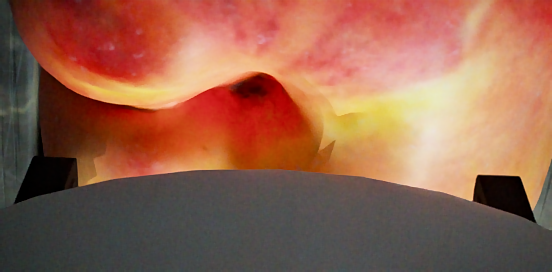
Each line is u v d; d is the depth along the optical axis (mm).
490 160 157
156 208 76
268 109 162
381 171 152
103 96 157
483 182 113
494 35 145
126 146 159
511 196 111
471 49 144
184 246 71
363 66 142
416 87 145
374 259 71
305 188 80
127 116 160
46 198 83
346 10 139
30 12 151
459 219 79
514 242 78
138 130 159
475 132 153
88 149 163
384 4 139
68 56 149
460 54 144
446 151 152
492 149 157
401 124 150
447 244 74
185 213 75
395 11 140
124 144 159
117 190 81
